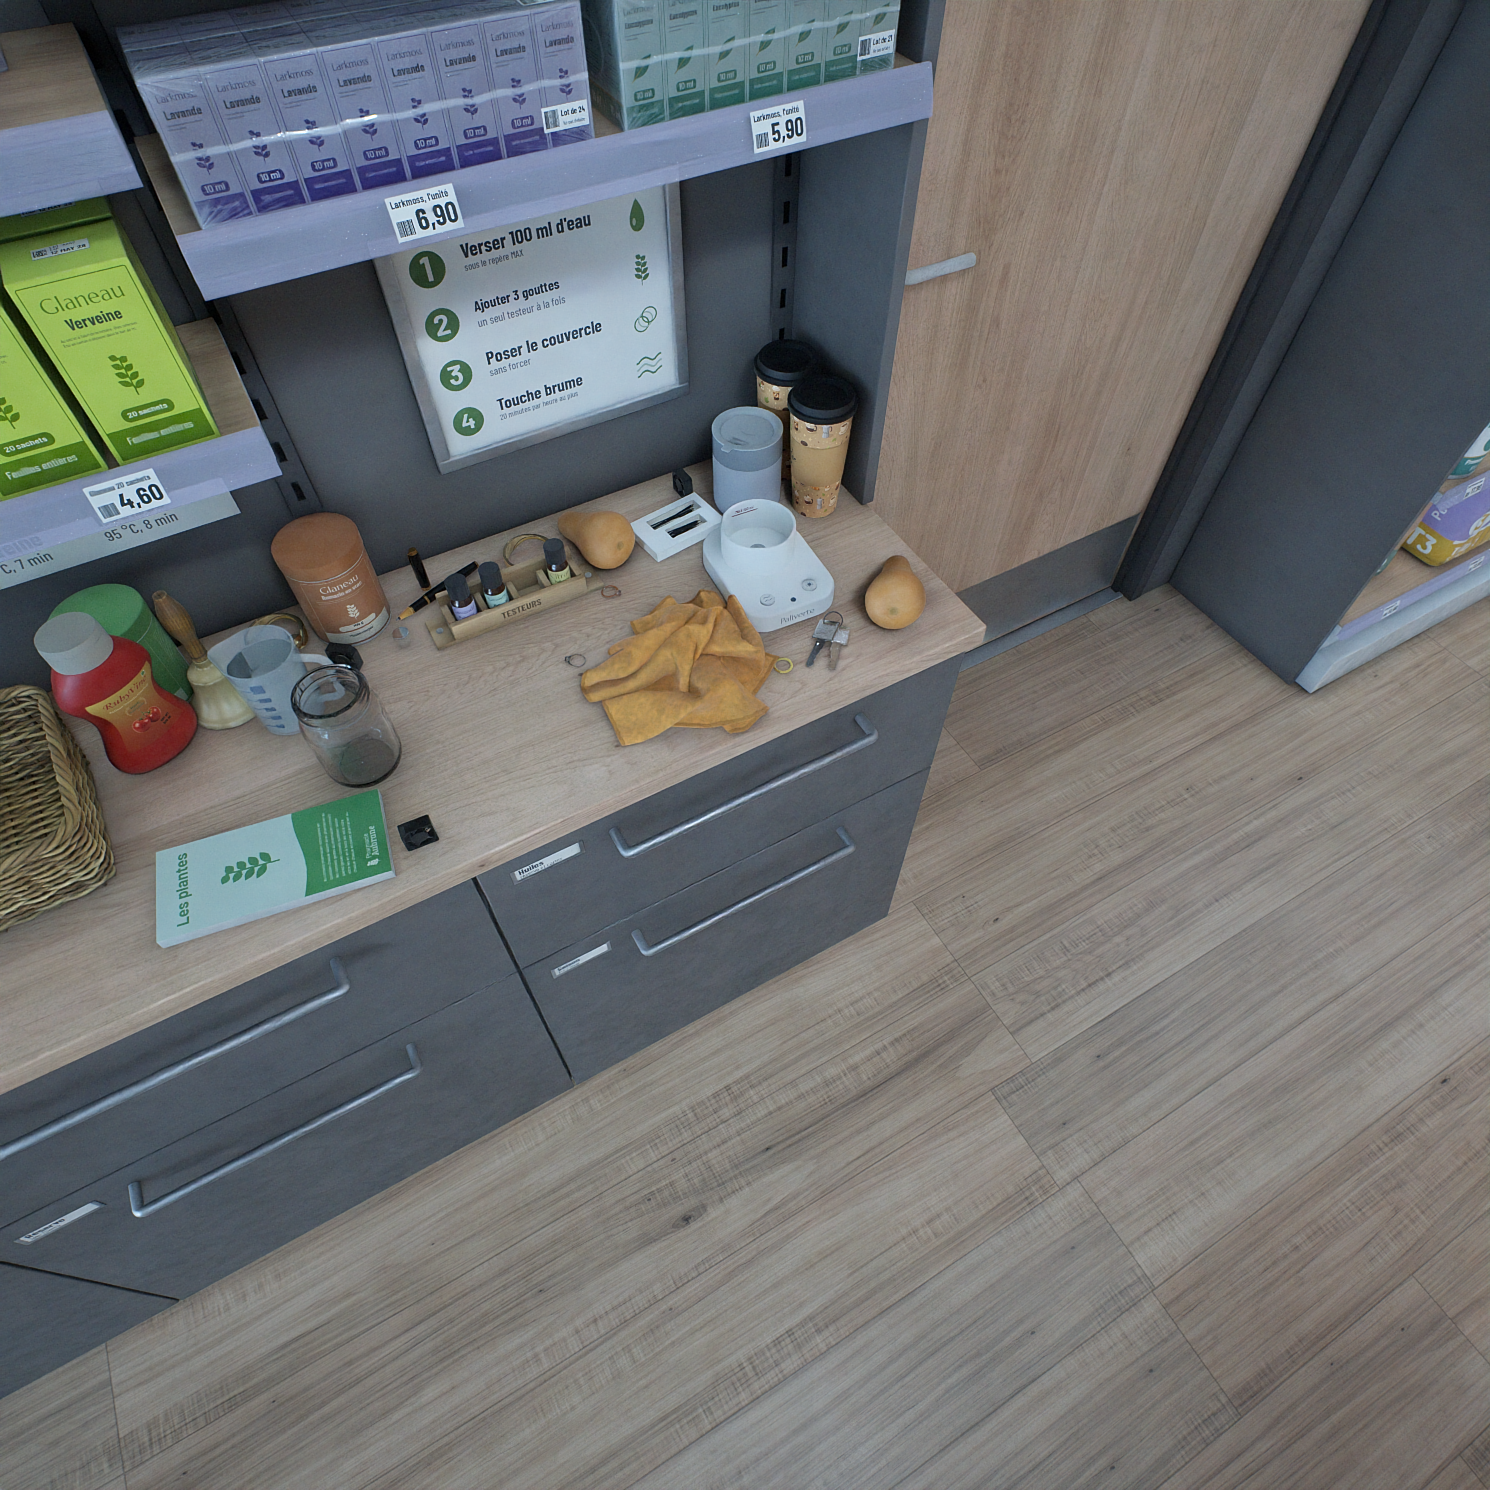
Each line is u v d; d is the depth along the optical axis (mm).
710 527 1164
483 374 1018
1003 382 1602
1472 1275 1482
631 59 692
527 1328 1444
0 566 915
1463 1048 1692
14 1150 822
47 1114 874
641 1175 1571
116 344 660
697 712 995
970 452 1695
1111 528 2159
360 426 997
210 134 604
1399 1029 1713
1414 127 1532
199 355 809
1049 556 2109
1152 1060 1681
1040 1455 1350
